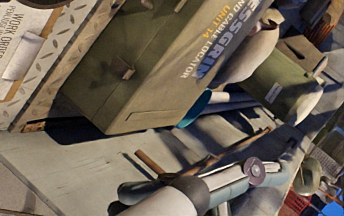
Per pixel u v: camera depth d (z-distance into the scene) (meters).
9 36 0.497
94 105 0.655
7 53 0.514
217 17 0.720
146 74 0.645
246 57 1.238
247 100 2.051
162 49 0.643
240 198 0.958
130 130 0.734
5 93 0.562
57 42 0.587
